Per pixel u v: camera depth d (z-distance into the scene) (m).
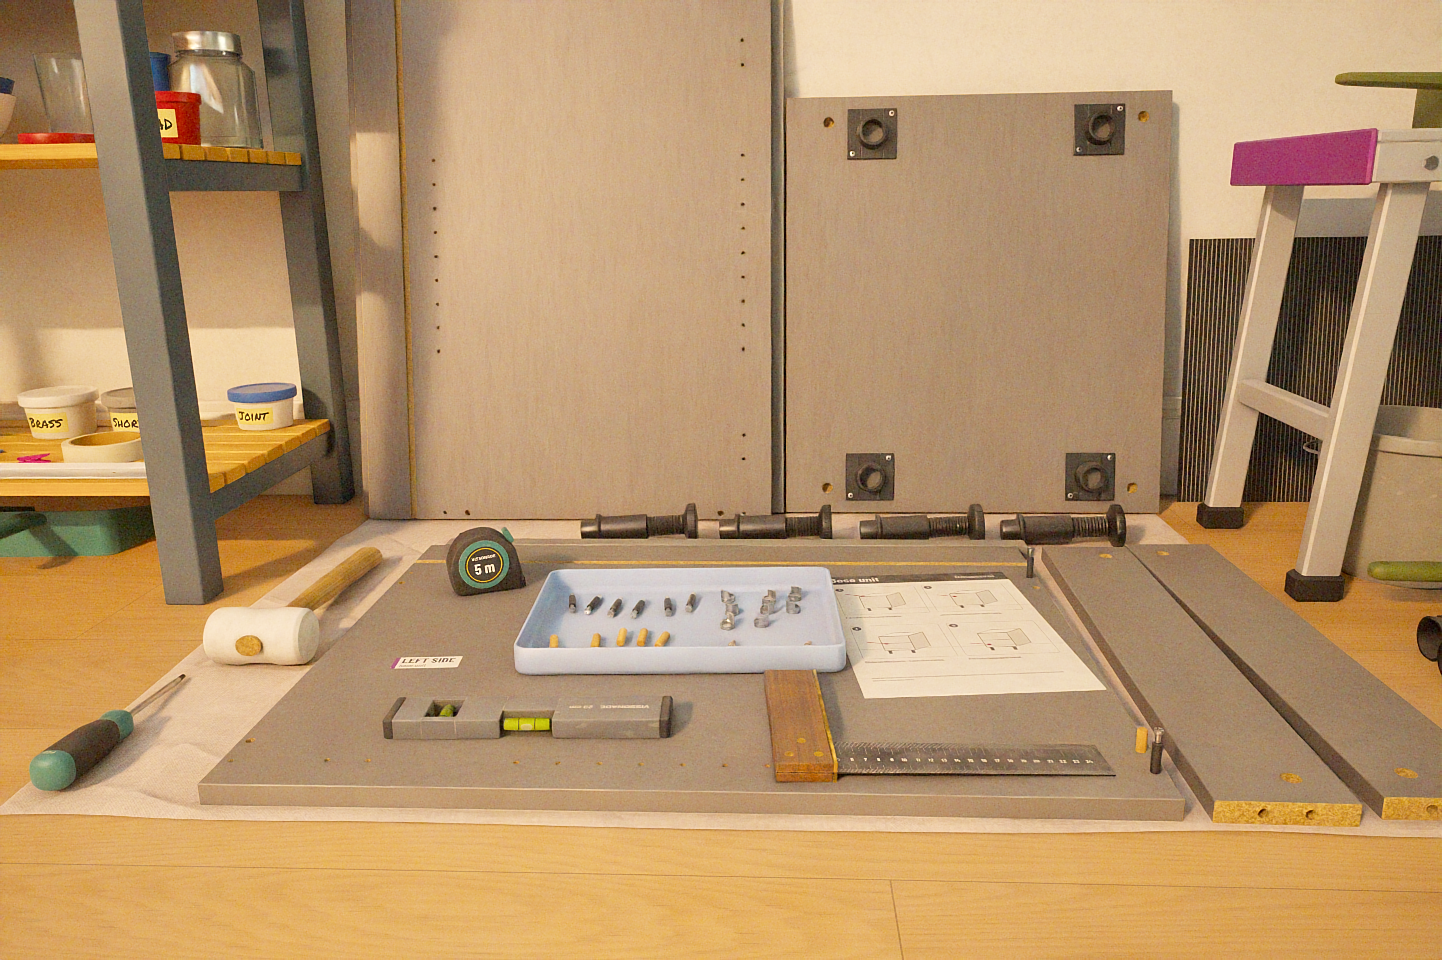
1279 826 0.766
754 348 1.462
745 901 0.698
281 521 1.527
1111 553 1.280
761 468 1.476
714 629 1.067
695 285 1.459
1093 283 1.463
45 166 1.387
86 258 1.606
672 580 1.169
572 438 1.487
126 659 1.078
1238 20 1.442
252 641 1.022
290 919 0.687
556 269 1.467
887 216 1.470
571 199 1.457
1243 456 1.407
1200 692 0.928
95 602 1.232
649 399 1.476
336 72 1.521
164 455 1.174
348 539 1.419
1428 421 1.311
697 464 1.481
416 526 1.489
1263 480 1.545
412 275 1.479
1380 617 1.135
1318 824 0.764
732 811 0.789
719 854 0.747
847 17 1.467
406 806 0.803
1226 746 0.839
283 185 1.431
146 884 0.725
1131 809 0.772
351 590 1.251
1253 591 1.155
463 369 1.487
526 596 1.171
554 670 0.973
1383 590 1.210
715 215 1.449
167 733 0.924
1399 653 1.049
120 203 1.108
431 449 1.499
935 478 1.499
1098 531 1.346
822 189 1.472
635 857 0.745
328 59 1.517
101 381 1.653
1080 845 0.752
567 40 1.439
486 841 0.766
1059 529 1.346
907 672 0.972
